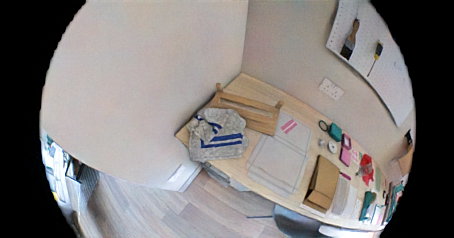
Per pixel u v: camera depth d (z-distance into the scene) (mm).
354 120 438
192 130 479
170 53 280
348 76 338
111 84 171
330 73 408
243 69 743
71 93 70
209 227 787
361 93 321
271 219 830
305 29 339
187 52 331
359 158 411
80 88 92
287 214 519
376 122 296
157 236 643
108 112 192
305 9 257
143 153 372
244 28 502
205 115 469
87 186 658
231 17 374
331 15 194
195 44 336
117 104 210
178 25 235
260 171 411
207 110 489
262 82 705
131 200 809
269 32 460
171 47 269
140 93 265
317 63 425
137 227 641
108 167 228
